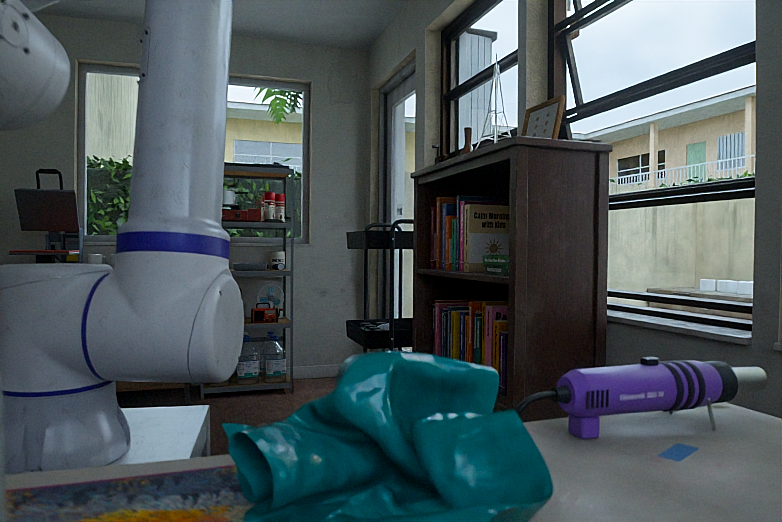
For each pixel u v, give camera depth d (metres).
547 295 1.481
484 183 2.194
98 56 3.393
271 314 3.444
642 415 0.566
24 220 3.066
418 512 0.317
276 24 3.483
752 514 0.348
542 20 2.009
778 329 1.102
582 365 1.525
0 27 0.381
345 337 3.960
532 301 1.466
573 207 1.502
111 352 0.718
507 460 0.306
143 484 0.386
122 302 0.724
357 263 3.976
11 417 0.720
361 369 0.363
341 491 0.362
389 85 3.656
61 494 0.366
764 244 1.132
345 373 0.363
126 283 0.727
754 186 1.246
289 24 3.484
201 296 0.727
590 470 0.423
